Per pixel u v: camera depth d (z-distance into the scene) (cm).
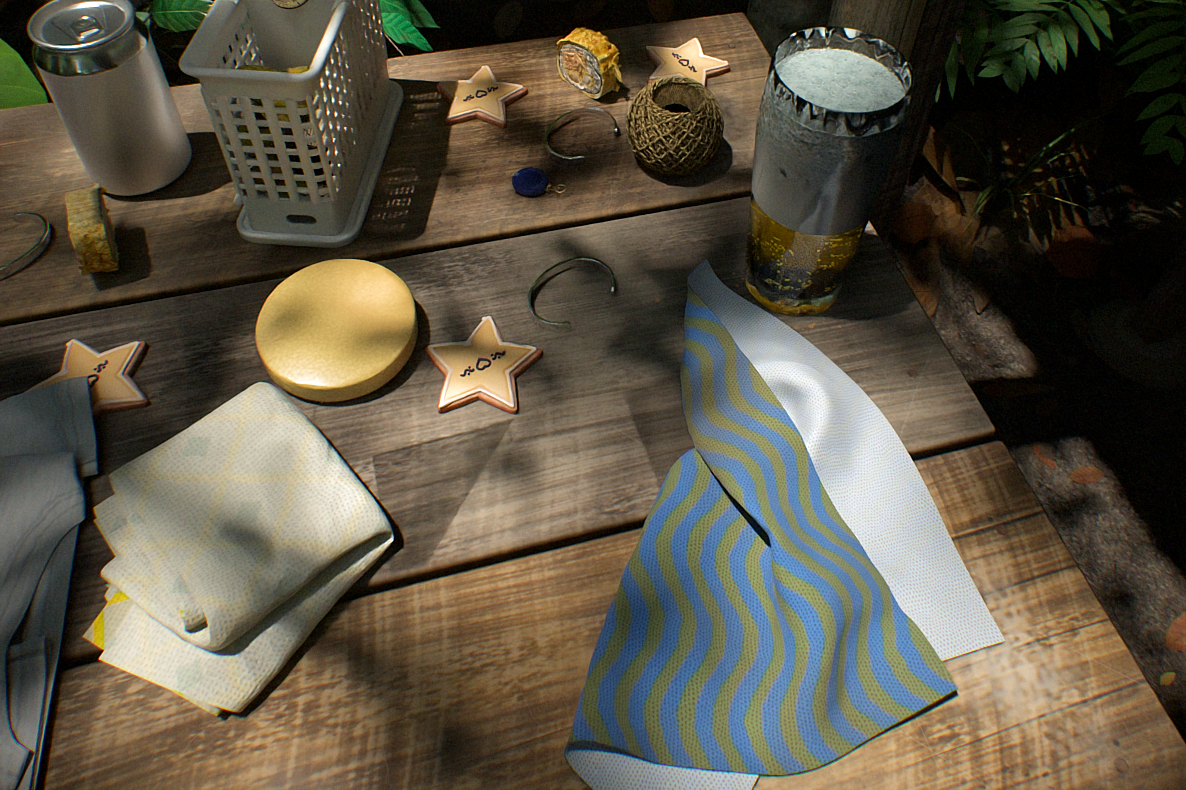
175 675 44.9
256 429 52.4
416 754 44.0
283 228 64.1
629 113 69.1
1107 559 138.7
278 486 50.0
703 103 67.4
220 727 44.5
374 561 49.2
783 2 146.9
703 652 46.8
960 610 49.3
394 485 52.9
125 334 59.0
